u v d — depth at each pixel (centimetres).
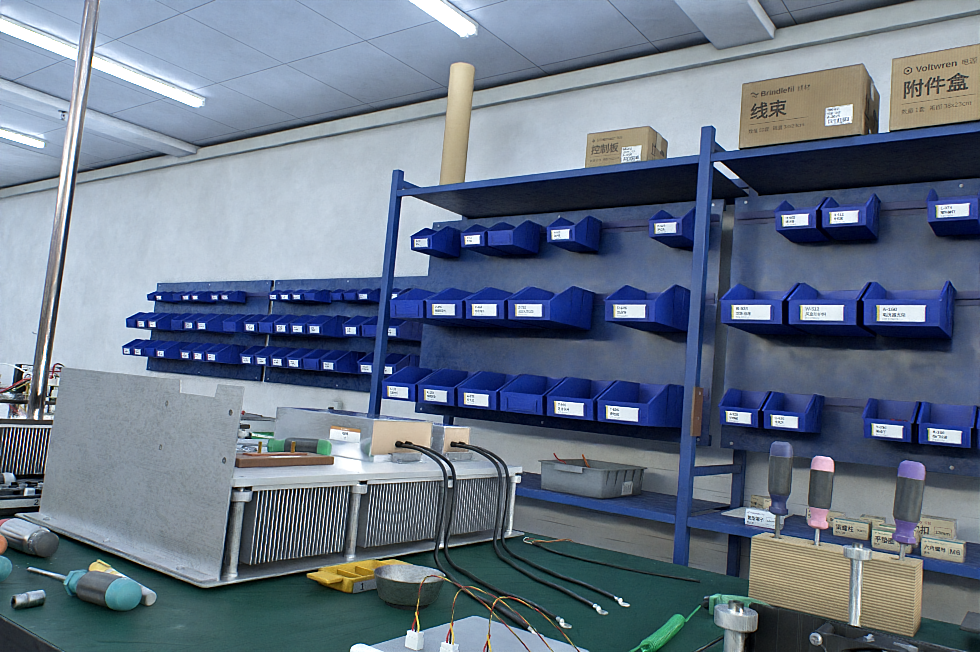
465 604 91.0
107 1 353.9
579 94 379.9
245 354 473.2
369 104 454.9
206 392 533.0
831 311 232.2
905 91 233.2
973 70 222.8
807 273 270.3
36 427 146.4
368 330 413.2
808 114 249.2
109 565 86.9
